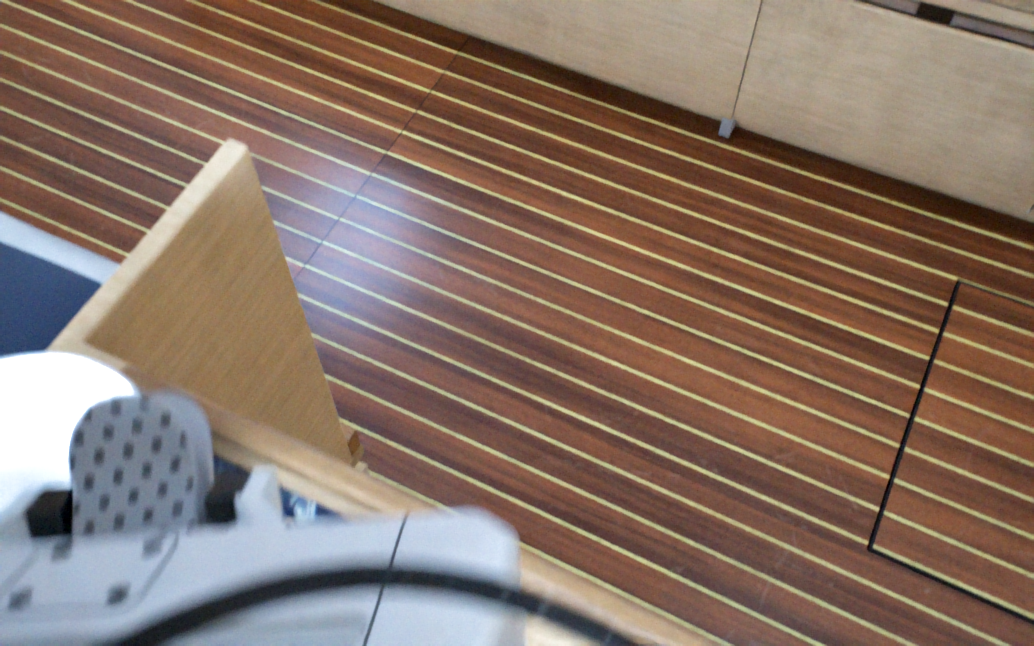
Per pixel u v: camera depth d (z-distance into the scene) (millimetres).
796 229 1627
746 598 1323
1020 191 1528
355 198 1670
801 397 1472
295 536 228
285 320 807
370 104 1778
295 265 1602
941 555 1352
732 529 1370
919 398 1469
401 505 496
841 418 1454
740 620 1308
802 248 1608
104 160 1715
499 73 1813
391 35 1864
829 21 1446
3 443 492
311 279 1588
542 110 1766
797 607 1317
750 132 1734
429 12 1793
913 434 1441
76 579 220
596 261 1600
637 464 1420
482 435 1445
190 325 685
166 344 668
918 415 1456
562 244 1618
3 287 860
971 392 1474
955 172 1552
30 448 501
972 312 1543
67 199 1673
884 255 1599
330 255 1611
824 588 1329
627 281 1580
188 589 213
